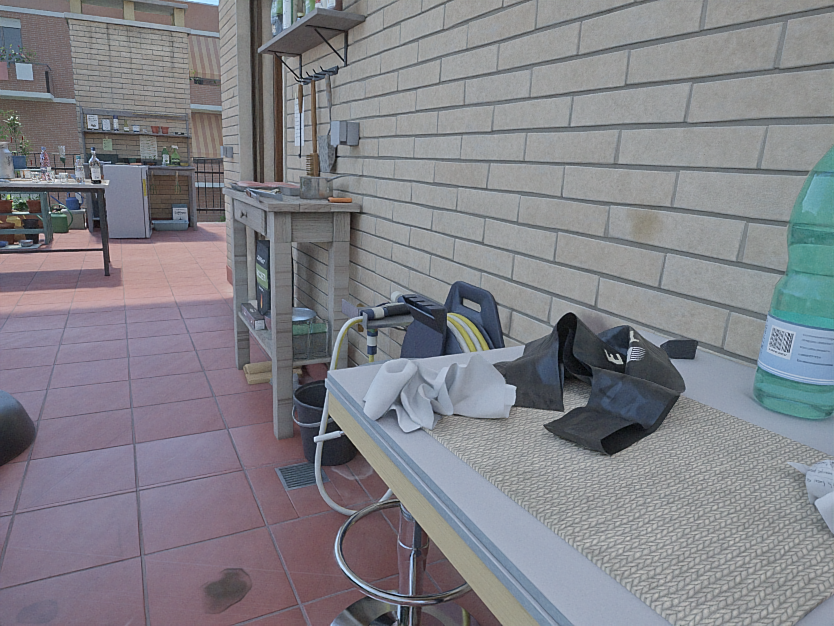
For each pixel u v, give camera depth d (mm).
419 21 1547
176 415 2266
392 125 1750
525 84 1177
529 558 377
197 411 2311
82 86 7102
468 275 1429
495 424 564
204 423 2211
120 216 6644
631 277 968
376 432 567
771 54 732
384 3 1730
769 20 734
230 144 4224
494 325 1323
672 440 547
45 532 1533
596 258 1037
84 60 7042
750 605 337
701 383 712
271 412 2336
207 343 3147
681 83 855
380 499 1769
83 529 1554
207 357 2931
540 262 1178
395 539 1583
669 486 465
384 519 1670
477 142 1348
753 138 764
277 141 3891
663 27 872
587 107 1027
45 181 4520
